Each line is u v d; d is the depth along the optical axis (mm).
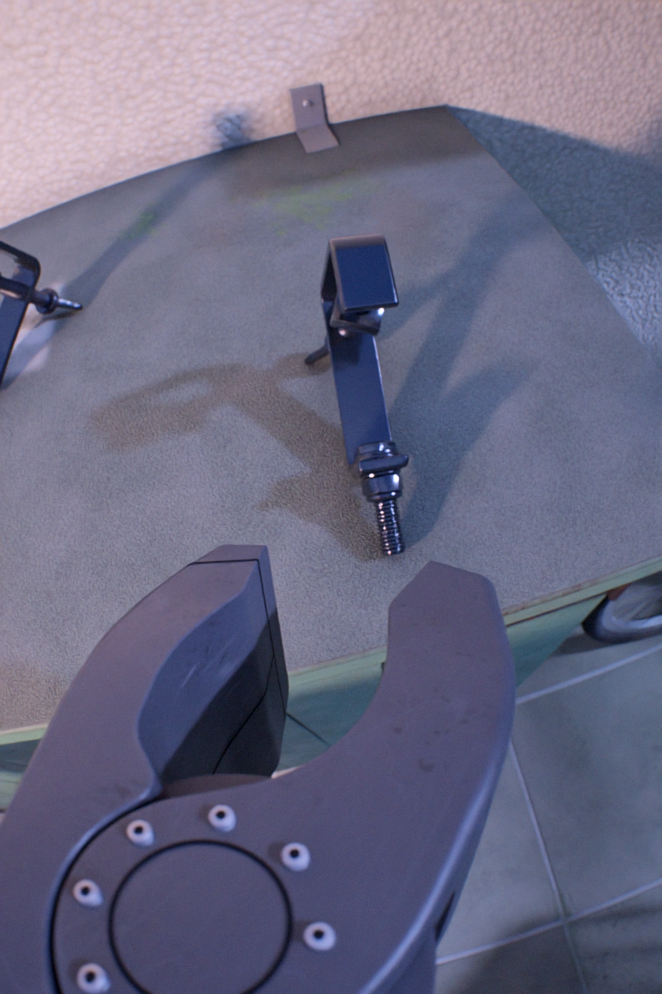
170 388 368
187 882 70
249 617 137
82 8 363
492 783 82
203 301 404
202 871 72
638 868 894
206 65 438
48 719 273
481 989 830
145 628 117
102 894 68
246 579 136
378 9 422
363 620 281
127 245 453
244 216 450
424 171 455
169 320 399
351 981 57
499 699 97
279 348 372
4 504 341
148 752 97
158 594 130
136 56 413
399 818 78
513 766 1035
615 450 308
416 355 356
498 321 362
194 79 447
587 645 1127
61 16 363
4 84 395
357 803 80
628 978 798
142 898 68
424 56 470
